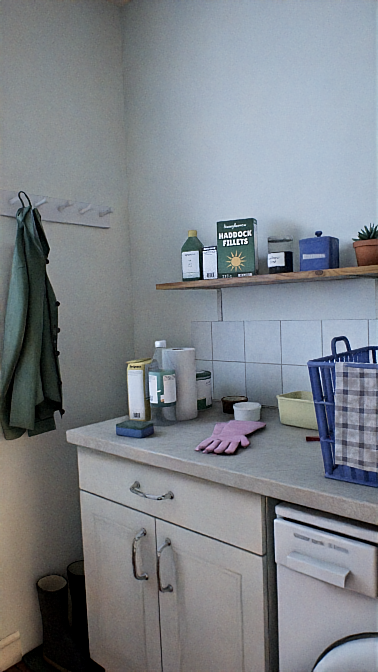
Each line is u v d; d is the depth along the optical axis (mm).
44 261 1624
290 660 1009
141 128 2047
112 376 2077
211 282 1569
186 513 1200
